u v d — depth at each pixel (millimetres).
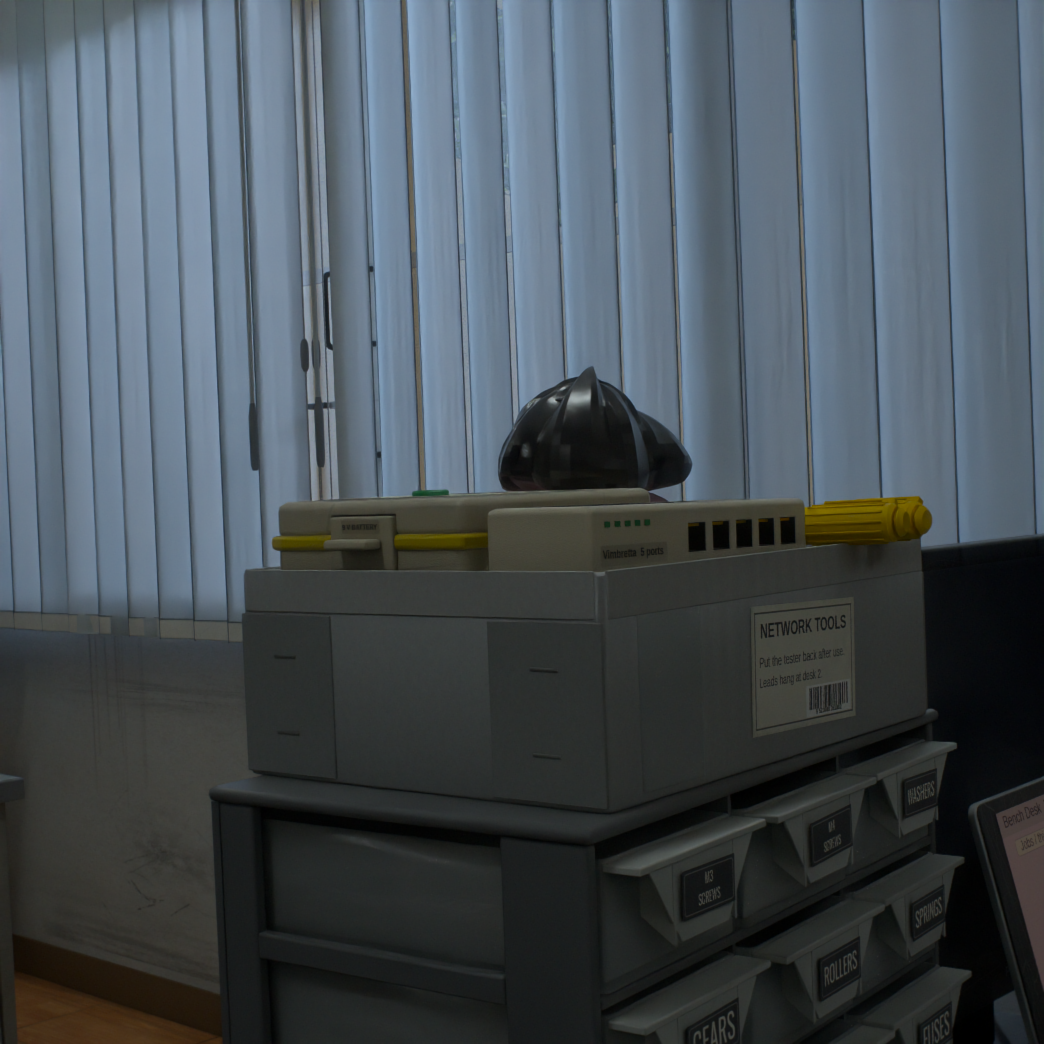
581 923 548
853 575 704
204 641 3480
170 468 3404
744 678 634
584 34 2634
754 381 2462
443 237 2863
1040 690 1074
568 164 2675
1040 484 2165
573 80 2659
